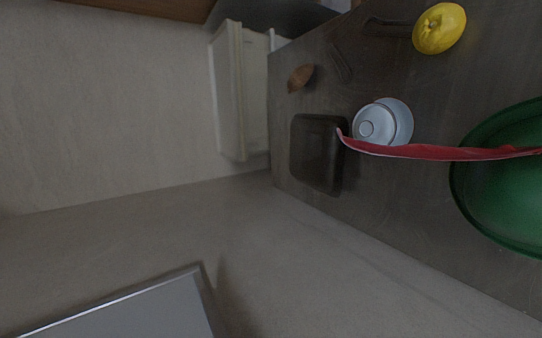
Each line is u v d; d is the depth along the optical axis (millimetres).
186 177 1299
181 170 1271
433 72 322
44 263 551
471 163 260
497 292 297
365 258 555
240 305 424
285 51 650
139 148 1110
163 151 1185
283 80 691
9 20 727
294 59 620
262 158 1588
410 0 326
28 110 821
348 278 487
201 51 1164
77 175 976
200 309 403
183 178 1290
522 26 229
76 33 848
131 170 1112
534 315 263
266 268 537
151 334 350
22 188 866
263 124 1133
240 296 448
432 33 269
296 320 386
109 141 1022
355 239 647
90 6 844
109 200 1044
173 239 678
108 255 592
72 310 389
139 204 982
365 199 496
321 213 838
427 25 273
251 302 432
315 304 421
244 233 711
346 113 496
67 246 636
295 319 389
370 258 553
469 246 322
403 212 416
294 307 416
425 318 370
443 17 255
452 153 213
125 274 514
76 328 356
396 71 374
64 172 943
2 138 794
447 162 331
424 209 377
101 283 481
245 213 863
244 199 1013
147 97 1072
